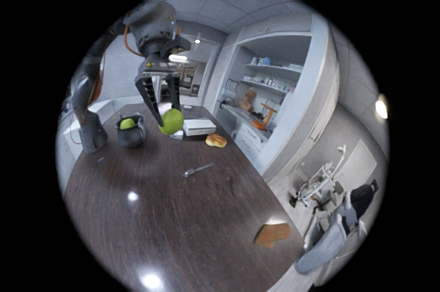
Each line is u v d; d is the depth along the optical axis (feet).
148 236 0.524
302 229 2.954
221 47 4.201
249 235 0.897
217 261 0.558
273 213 1.240
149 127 1.933
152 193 0.942
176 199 1.030
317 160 6.113
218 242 0.761
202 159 1.752
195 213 0.979
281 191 5.102
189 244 0.652
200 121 2.311
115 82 2.398
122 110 2.105
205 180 1.422
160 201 0.917
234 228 0.950
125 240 0.313
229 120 6.567
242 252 0.691
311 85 1.178
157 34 0.203
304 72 1.199
